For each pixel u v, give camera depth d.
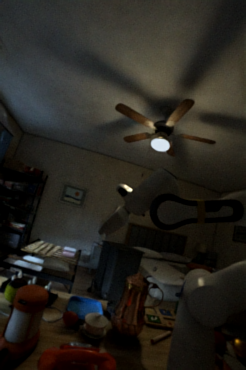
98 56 1.513
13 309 0.465
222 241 4.127
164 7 1.040
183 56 1.309
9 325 0.449
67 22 1.265
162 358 0.558
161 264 3.073
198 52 1.243
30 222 3.642
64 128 3.288
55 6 1.190
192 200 0.436
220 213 0.410
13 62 1.800
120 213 0.536
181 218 0.426
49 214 3.756
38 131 3.698
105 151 3.998
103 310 0.794
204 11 1.017
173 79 1.576
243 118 1.782
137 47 1.336
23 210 3.226
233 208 0.406
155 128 1.963
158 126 1.951
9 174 3.699
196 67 1.372
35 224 3.658
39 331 0.502
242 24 1.038
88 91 2.071
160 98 1.900
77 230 3.826
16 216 3.490
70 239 3.763
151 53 1.360
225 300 0.335
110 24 1.205
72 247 3.743
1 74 2.042
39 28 1.366
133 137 2.336
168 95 1.816
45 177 3.862
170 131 1.963
